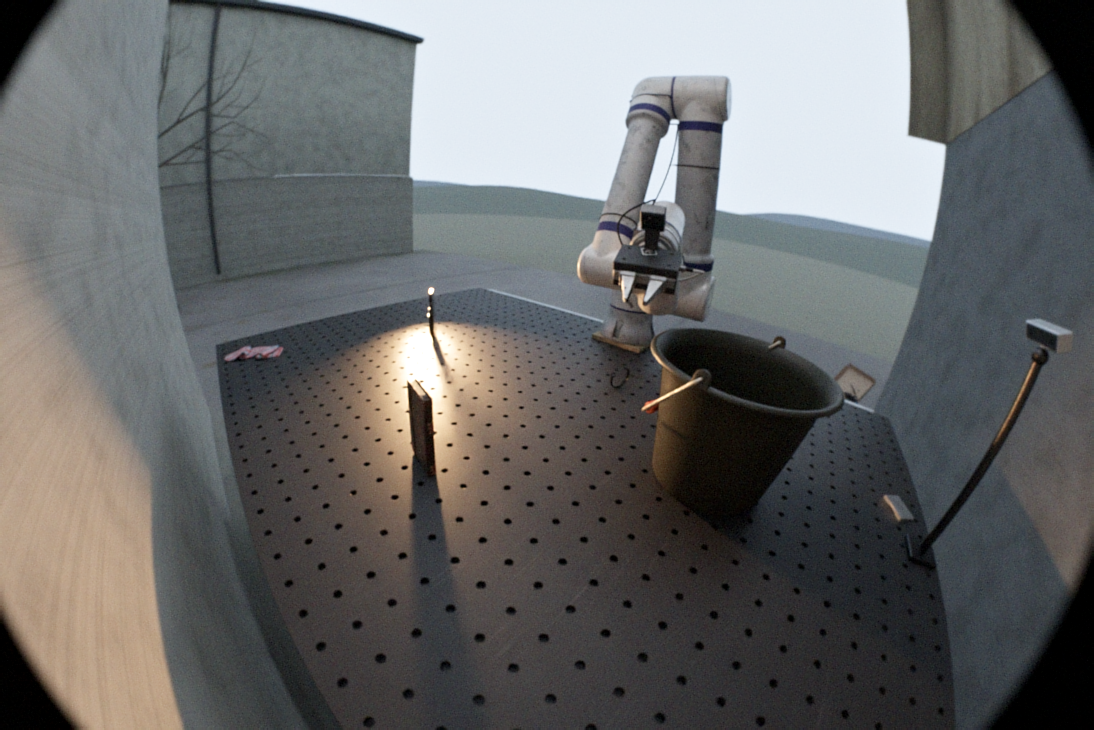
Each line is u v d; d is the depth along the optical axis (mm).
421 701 231
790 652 259
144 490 393
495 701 240
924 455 1078
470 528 454
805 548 400
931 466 984
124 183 568
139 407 510
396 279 5752
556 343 1152
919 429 1206
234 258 5897
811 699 202
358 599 326
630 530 463
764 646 274
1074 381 288
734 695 228
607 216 808
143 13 433
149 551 313
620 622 328
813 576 351
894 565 328
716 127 742
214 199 5142
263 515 407
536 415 744
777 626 295
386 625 303
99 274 395
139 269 720
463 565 396
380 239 8655
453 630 311
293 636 261
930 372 1239
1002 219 671
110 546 216
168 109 3657
